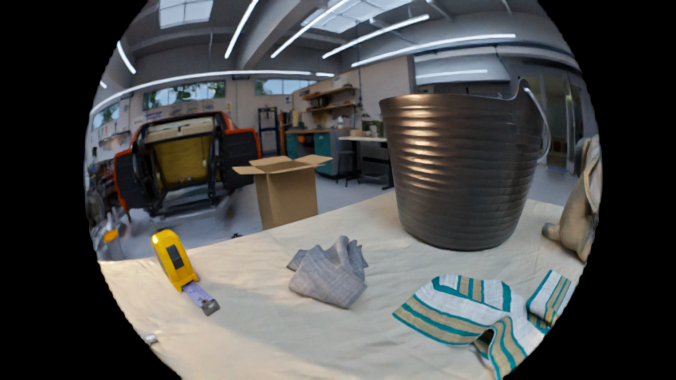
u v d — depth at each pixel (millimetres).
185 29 3844
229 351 129
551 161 4829
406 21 3706
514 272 204
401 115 291
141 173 1534
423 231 319
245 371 109
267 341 154
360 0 4421
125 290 132
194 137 2178
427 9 4477
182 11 2958
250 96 6927
